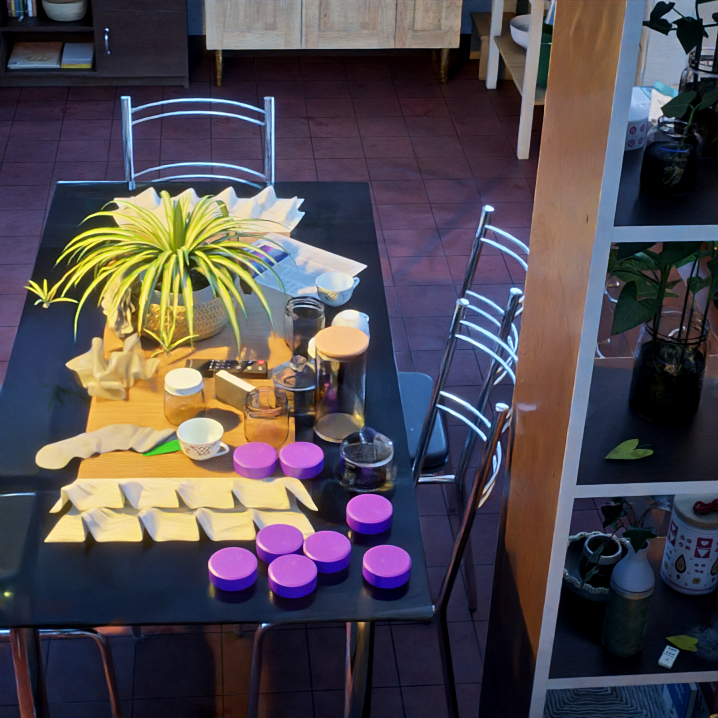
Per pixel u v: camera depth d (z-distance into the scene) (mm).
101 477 2609
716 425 2425
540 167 2354
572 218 2151
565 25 2163
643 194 2112
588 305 2090
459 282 4771
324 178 5408
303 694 3190
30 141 5608
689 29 2088
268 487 2597
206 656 3280
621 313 2305
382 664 3276
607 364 2576
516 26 5996
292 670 3251
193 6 6300
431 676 3249
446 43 6083
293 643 3324
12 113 5831
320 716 3137
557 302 2260
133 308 2926
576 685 2523
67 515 2516
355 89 6154
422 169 5500
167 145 5615
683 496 2667
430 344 4439
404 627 3380
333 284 3182
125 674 3226
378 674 3249
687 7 5125
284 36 5999
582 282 2102
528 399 2492
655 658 2559
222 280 2872
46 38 6289
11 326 4455
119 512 2526
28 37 6279
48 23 5955
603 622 2571
